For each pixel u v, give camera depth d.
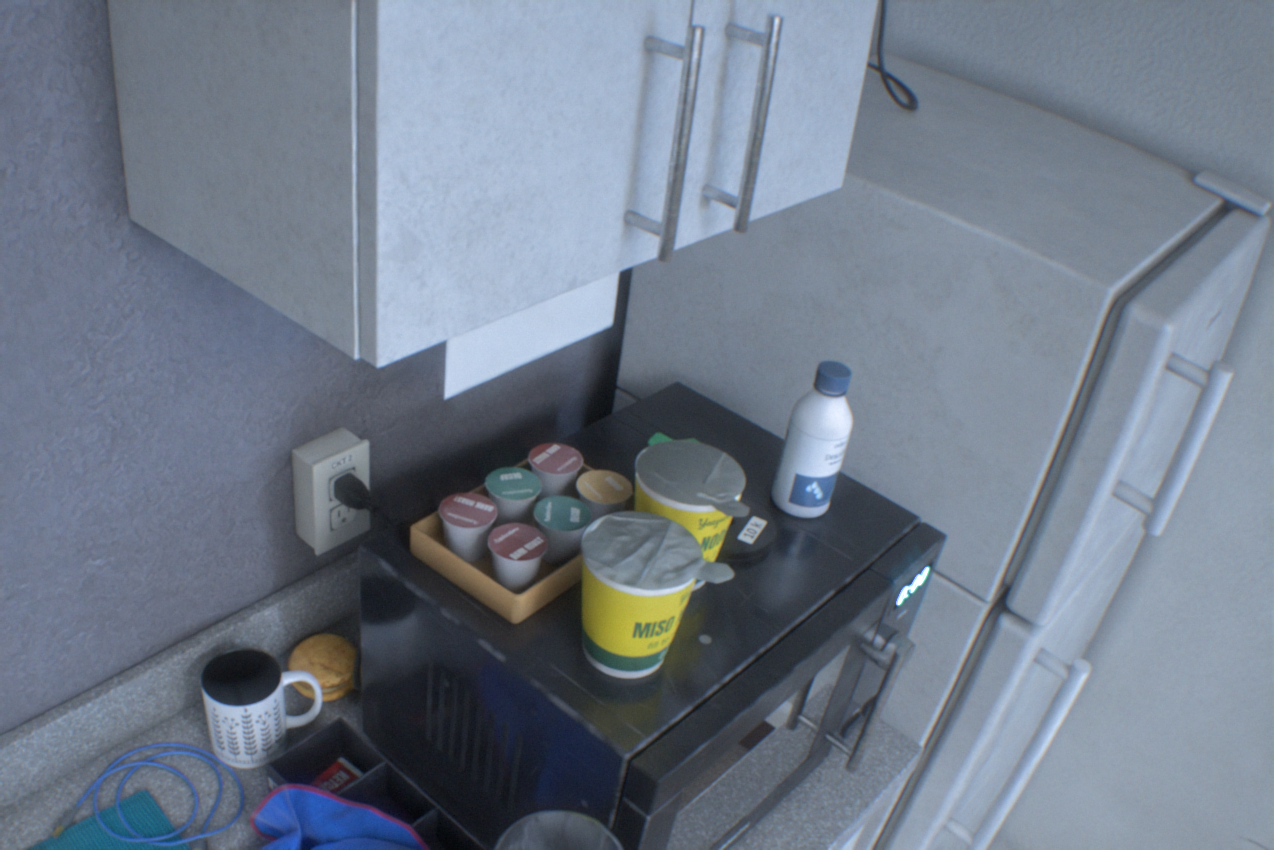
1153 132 1.218
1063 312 0.903
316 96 0.617
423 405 1.242
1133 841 1.651
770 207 0.910
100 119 0.808
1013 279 0.929
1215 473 1.334
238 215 0.737
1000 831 1.880
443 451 1.308
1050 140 1.191
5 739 1.047
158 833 1.062
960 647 1.140
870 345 1.082
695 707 0.861
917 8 1.402
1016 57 1.323
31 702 1.061
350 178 0.625
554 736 0.880
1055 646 1.215
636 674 0.876
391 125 0.596
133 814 1.078
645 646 0.851
